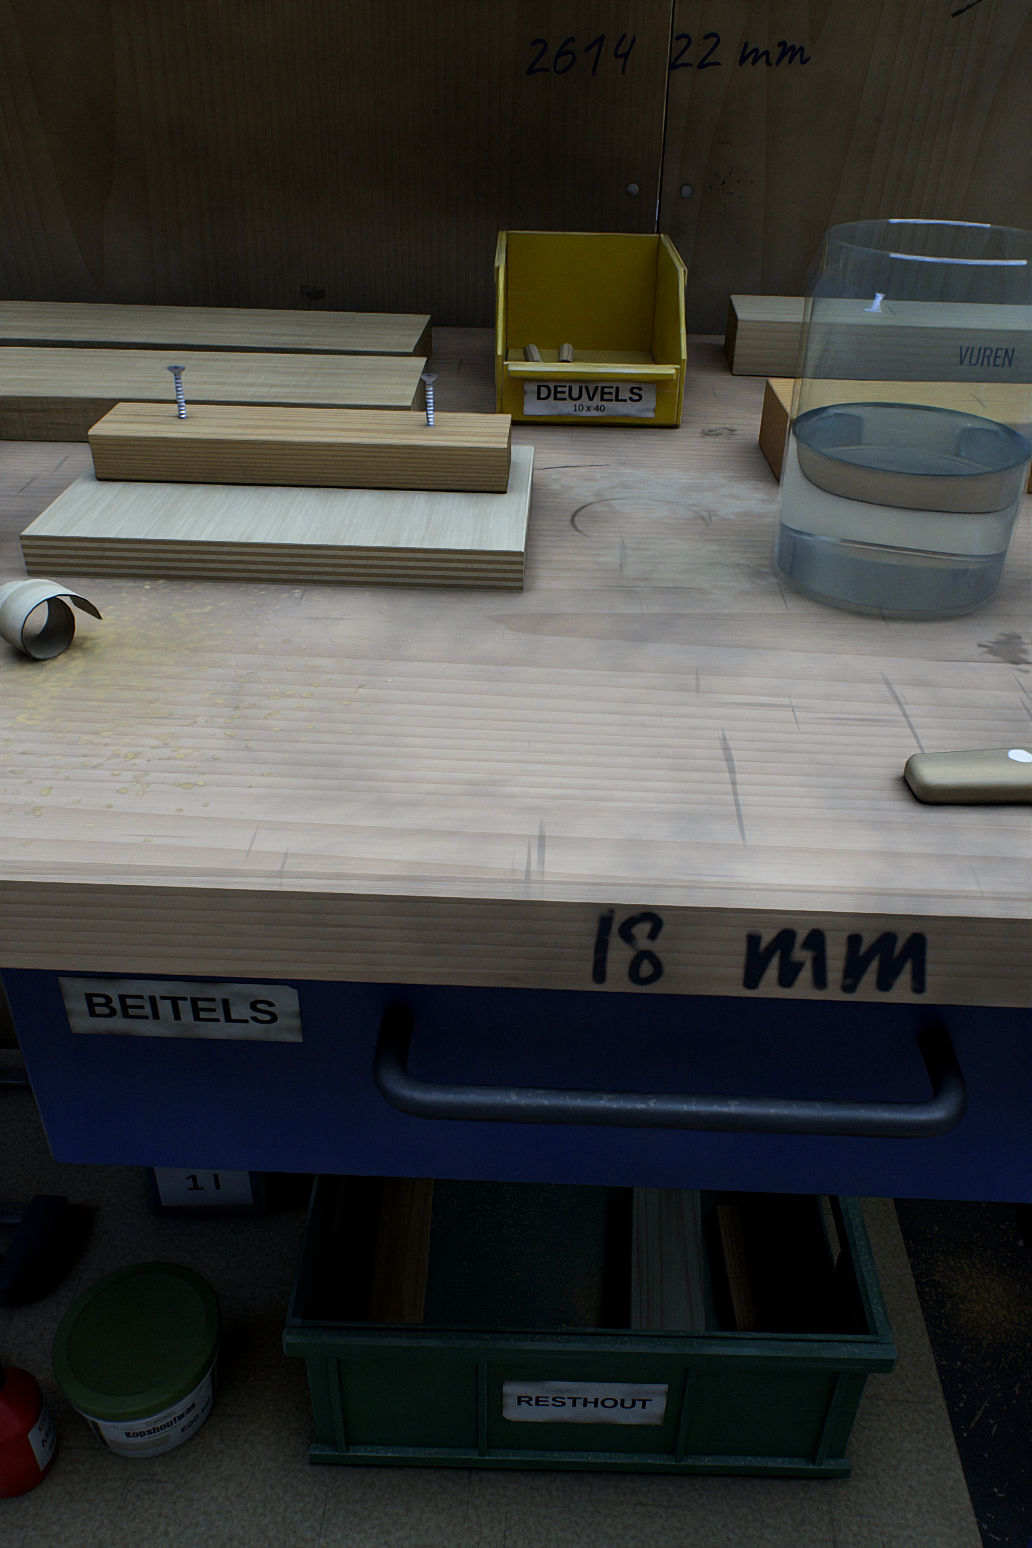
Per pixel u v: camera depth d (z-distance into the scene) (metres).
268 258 0.855
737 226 0.834
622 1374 0.819
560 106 0.798
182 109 0.807
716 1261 1.021
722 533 0.545
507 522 0.503
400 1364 0.817
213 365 0.675
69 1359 0.860
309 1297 0.813
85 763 0.375
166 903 0.335
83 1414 0.845
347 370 0.672
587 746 0.390
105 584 0.486
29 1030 0.420
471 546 0.480
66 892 0.334
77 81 0.800
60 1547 0.835
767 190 0.821
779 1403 0.835
